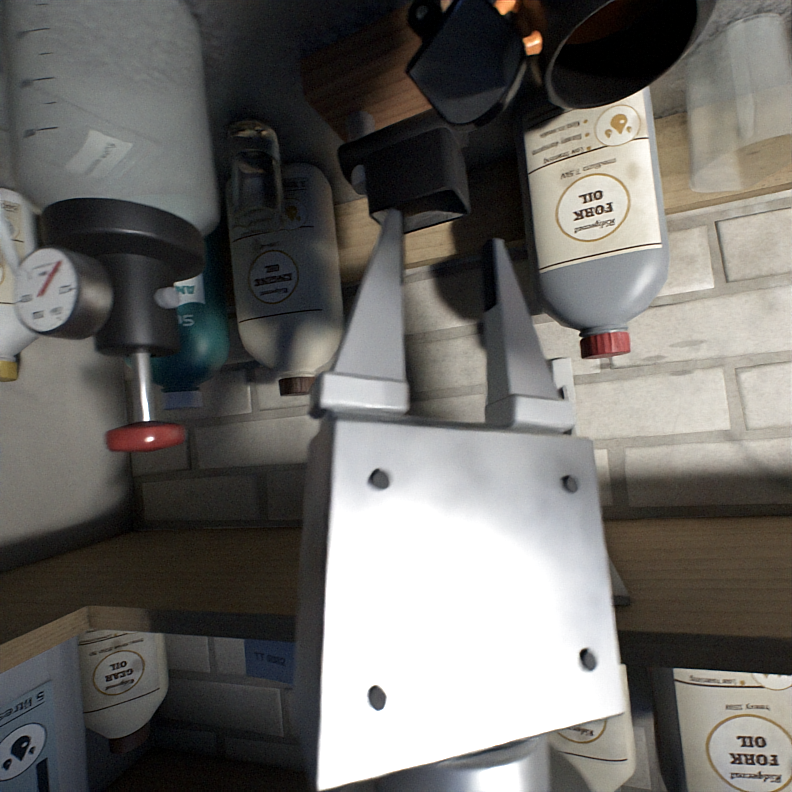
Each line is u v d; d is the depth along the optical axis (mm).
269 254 406
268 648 346
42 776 326
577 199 331
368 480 114
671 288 425
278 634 292
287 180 404
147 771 572
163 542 534
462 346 488
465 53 202
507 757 107
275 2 254
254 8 256
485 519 125
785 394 399
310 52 290
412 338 507
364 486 113
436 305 496
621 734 312
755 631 216
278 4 255
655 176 319
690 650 220
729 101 382
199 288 437
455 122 206
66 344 565
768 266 402
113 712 438
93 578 415
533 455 138
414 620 110
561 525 135
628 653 228
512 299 171
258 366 571
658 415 429
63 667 350
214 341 444
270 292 405
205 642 595
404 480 118
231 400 579
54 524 528
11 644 293
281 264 403
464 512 123
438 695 107
